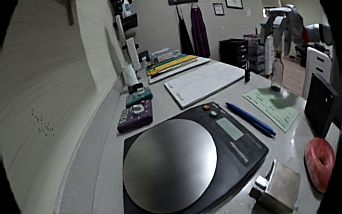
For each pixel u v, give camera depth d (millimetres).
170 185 109
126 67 496
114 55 678
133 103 364
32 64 64
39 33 70
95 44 373
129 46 572
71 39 194
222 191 89
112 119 358
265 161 107
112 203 125
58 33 134
